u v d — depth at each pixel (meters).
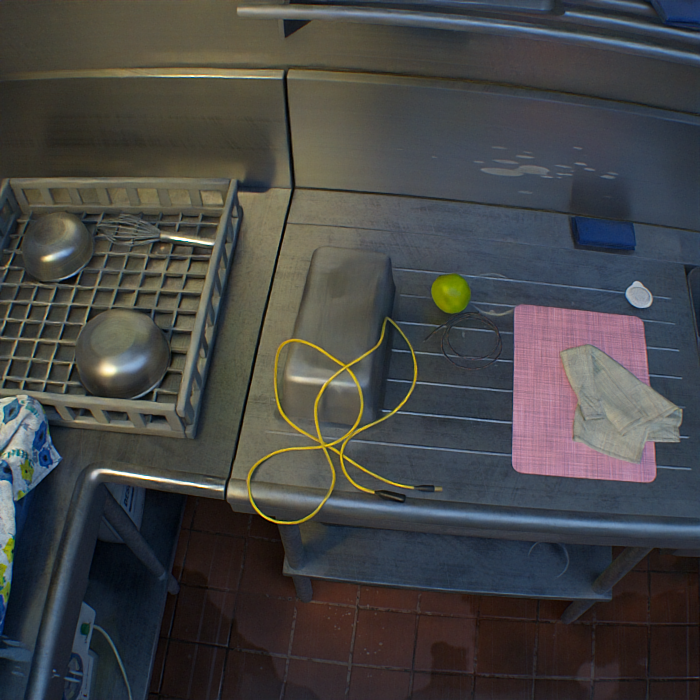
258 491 1.186
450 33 1.229
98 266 1.446
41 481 1.204
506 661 1.867
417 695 1.822
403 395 1.296
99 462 1.204
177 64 1.339
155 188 1.448
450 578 1.676
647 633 1.895
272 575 1.995
